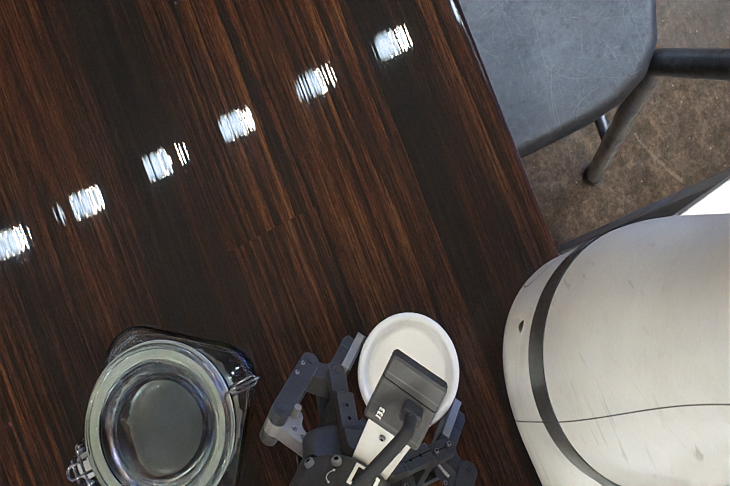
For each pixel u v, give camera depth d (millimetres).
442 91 803
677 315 454
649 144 1718
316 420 790
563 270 599
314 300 795
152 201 799
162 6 807
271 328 794
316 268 796
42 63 805
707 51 1017
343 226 798
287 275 796
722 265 421
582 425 556
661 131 1719
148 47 805
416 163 800
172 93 803
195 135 802
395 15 806
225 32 806
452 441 740
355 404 791
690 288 447
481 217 798
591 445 560
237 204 799
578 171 1716
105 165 800
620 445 532
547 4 1091
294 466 788
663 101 1722
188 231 798
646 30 1085
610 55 1085
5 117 802
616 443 534
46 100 803
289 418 705
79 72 804
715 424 442
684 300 449
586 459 581
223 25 806
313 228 798
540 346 592
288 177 800
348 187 799
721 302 412
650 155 1717
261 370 792
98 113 802
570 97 1082
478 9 1093
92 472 700
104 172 800
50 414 790
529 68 1086
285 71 804
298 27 806
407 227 798
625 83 1083
